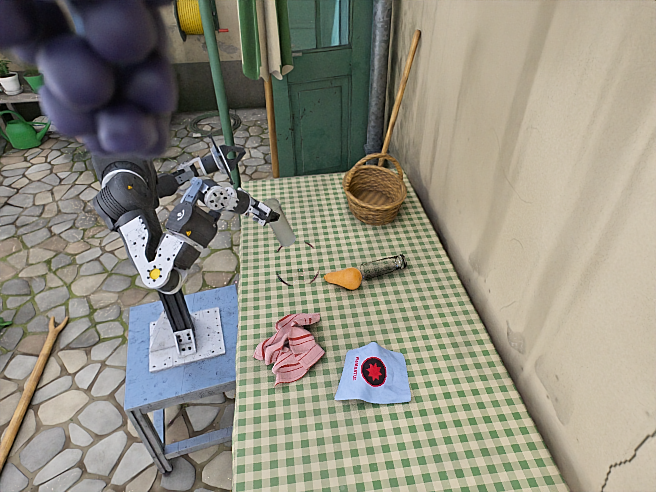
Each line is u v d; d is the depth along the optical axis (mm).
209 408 1914
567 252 929
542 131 975
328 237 1589
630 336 782
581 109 848
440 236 1681
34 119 4135
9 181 3358
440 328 1266
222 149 1431
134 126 154
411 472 969
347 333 1259
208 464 1734
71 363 2106
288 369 1165
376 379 1112
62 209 3068
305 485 953
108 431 1848
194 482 1689
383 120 2236
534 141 1009
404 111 1993
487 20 1173
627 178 753
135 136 155
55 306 2391
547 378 1053
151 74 150
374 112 2192
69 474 1722
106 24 128
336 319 1299
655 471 763
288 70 2083
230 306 1718
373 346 1146
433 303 1339
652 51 685
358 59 2489
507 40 1084
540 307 1050
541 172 993
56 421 1889
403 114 2013
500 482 952
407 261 1484
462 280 1508
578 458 969
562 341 979
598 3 784
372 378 1107
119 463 1752
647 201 718
